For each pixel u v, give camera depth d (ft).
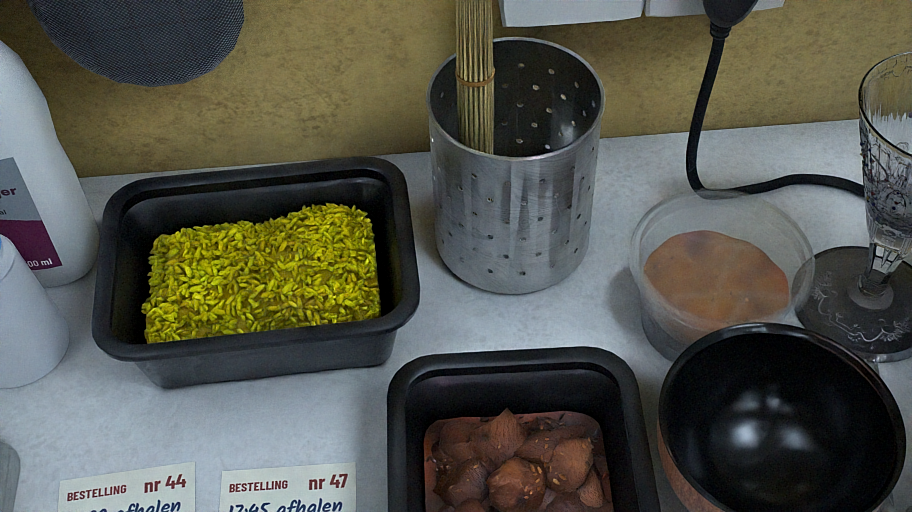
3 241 2.113
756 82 2.545
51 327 2.223
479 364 2.042
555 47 2.224
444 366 2.041
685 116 2.608
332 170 2.294
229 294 2.147
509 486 1.935
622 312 2.316
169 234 2.350
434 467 2.033
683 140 2.624
